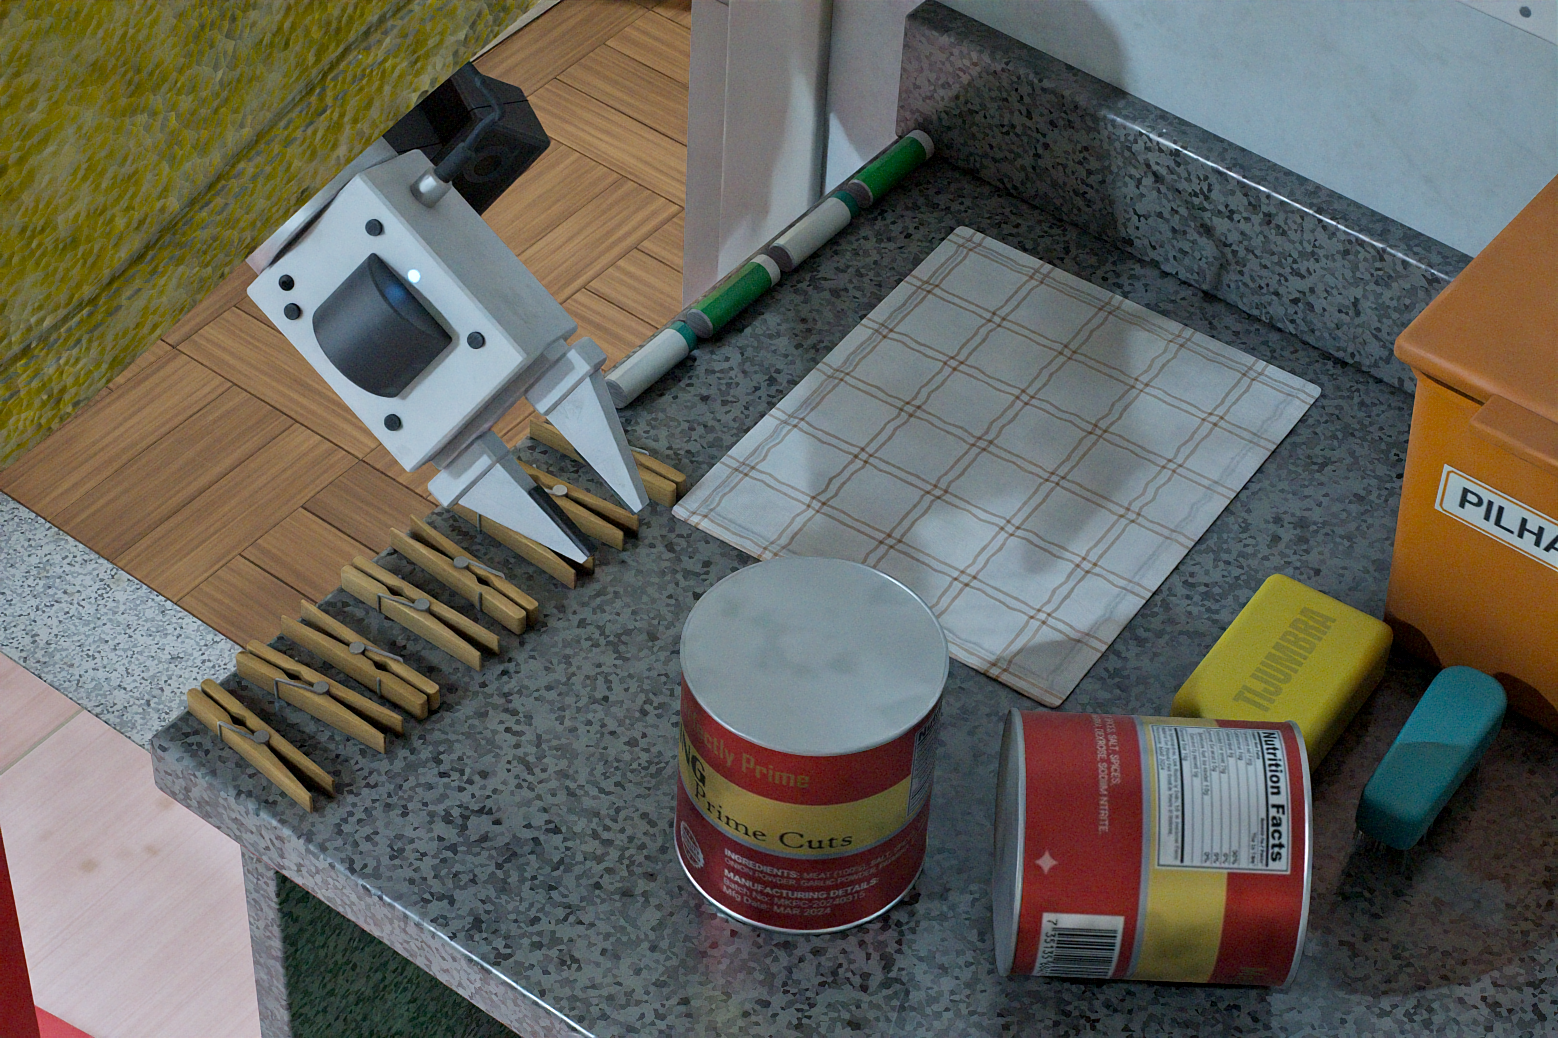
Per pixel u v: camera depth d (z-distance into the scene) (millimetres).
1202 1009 1157
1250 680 1228
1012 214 1470
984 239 1454
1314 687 1227
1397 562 1255
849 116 1545
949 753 1238
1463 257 1352
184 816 2360
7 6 453
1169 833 1101
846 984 1158
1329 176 1379
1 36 455
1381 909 1193
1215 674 1230
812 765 1108
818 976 1160
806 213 1464
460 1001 1513
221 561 2544
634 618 1281
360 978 1419
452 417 1148
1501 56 1288
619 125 2957
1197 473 1352
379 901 1180
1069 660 1273
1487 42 1289
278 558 2549
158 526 2568
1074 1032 1148
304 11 520
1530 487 1182
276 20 515
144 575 2529
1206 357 1404
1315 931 1185
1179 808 1104
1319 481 1354
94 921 2288
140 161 496
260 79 517
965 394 1381
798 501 1330
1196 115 1407
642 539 1312
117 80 482
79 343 506
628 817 1209
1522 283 1197
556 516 1172
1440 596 1248
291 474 2616
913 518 1326
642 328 2761
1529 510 1189
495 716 1241
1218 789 1108
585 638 1272
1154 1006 1157
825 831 1133
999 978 1163
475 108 1239
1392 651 1286
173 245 515
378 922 1190
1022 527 1325
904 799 1143
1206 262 1424
